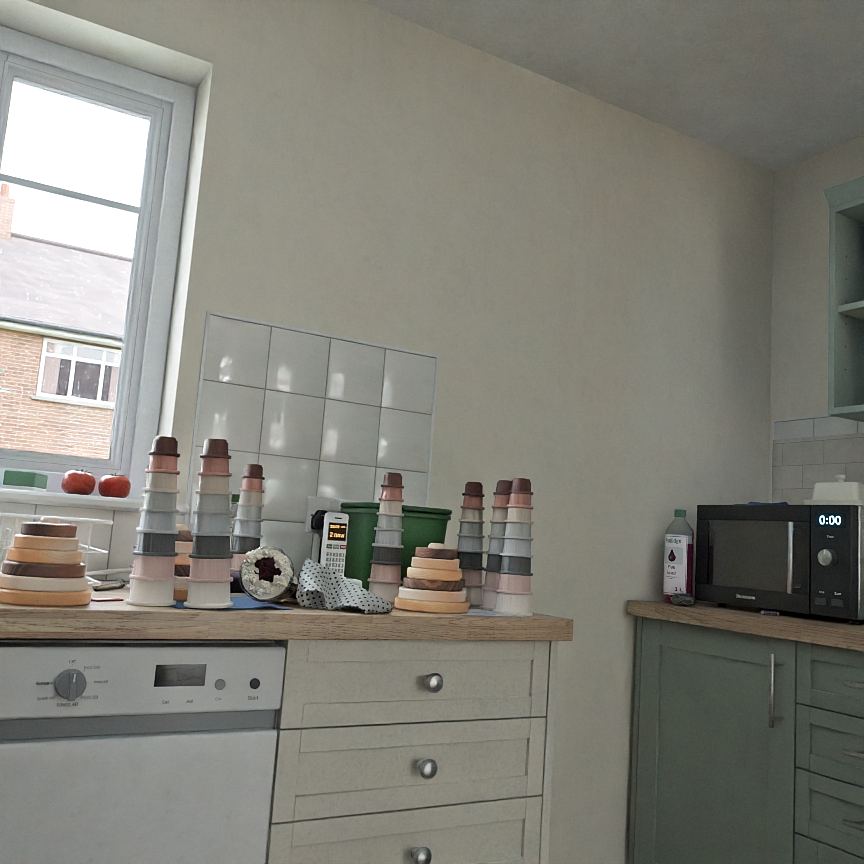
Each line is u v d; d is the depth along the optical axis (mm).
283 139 2051
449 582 1565
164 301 2006
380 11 2218
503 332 2332
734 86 2461
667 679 2347
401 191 2205
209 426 1899
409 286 2195
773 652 2058
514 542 1643
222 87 1984
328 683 1412
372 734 1436
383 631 1418
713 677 2213
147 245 2016
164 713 1253
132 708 1229
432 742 1492
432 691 1467
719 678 2196
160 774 1245
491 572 1716
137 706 1233
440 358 2224
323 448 2032
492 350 2309
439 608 1538
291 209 2047
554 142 2479
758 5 2097
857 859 1816
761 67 2357
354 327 2106
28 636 1152
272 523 1954
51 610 1169
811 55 2286
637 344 2580
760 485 2806
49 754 1174
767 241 2924
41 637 1160
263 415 1966
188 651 1275
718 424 2729
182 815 1255
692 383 2685
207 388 1904
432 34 2294
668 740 2316
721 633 2199
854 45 2229
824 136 2709
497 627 1531
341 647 1421
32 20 1855
